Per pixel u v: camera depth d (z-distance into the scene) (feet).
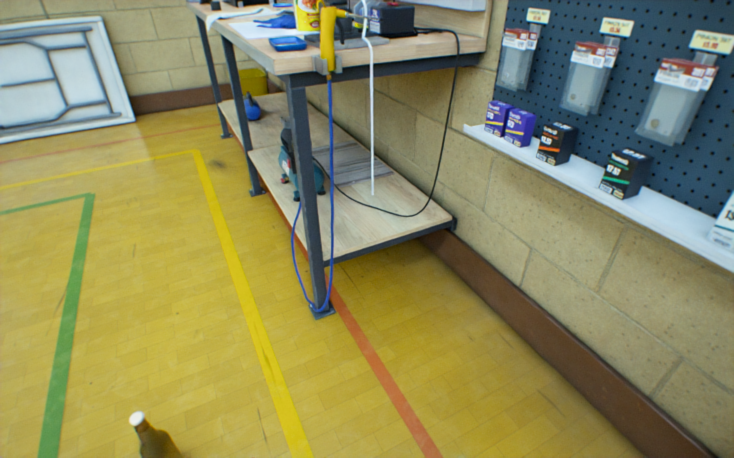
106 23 9.125
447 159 4.650
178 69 10.356
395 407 3.569
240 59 10.956
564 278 3.536
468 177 4.387
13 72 8.538
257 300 4.695
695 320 2.591
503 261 4.247
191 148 8.517
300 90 3.047
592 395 3.522
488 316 4.485
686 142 2.277
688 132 2.252
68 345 4.117
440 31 3.584
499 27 3.390
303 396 3.658
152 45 9.796
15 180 7.318
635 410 3.143
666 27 2.199
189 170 7.615
